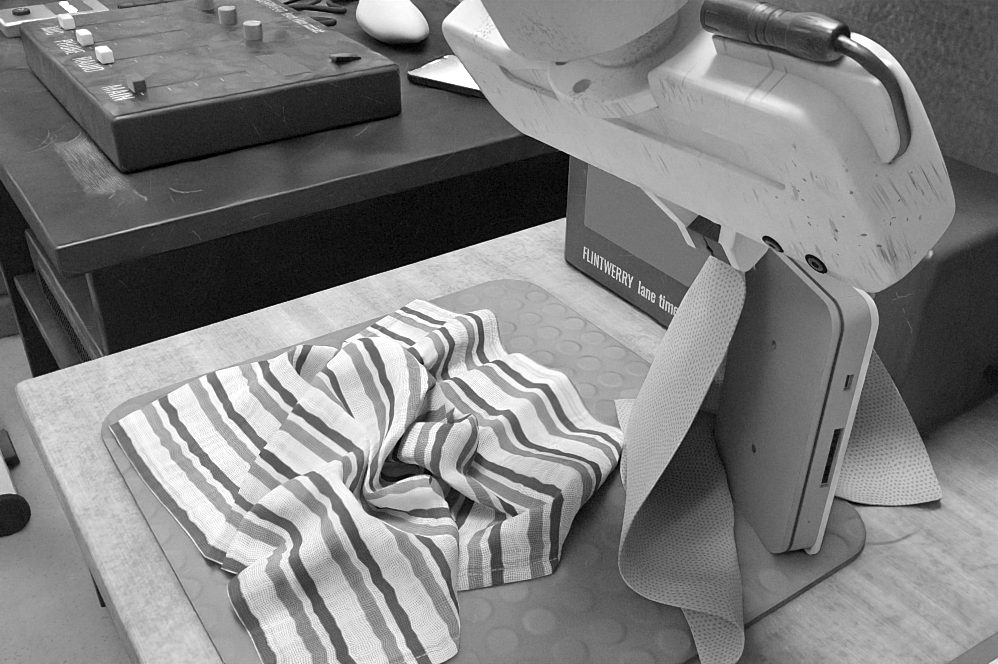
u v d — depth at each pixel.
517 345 0.620
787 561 0.465
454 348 0.587
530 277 0.703
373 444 0.514
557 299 0.669
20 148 0.766
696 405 0.416
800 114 0.256
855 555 0.470
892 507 0.503
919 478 0.508
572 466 0.482
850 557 0.467
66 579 1.644
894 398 0.506
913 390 0.514
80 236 0.641
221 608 0.436
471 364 0.599
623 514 0.490
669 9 0.278
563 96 0.321
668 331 0.463
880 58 0.243
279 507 0.458
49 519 1.764
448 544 0.444
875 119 0.251
